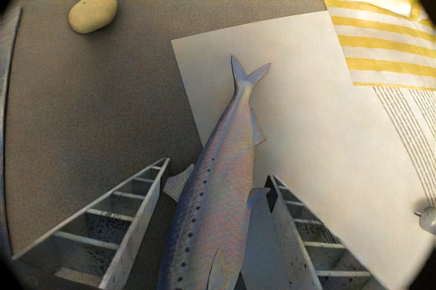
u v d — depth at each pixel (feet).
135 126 0.595
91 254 0.251
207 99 0.623
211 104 0.618
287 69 0.663
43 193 0.528
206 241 0.402
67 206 0.520
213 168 0.482
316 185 0.547
